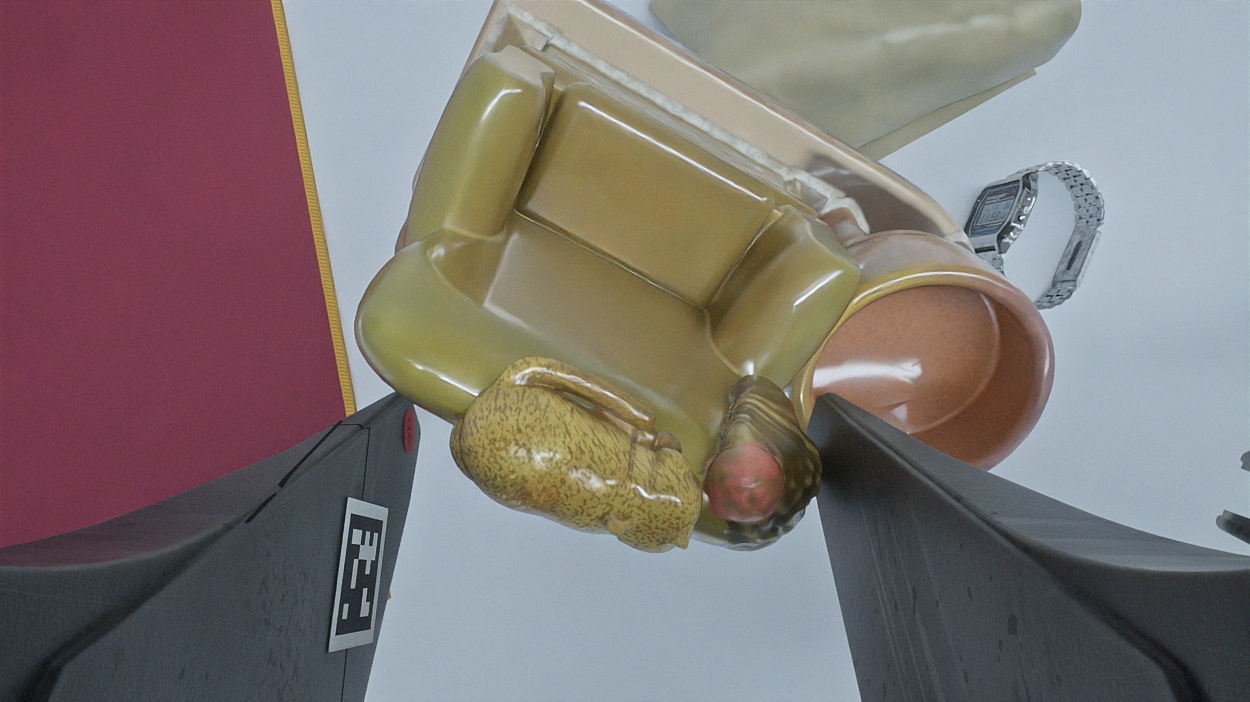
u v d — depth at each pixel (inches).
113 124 15.39
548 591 15.08
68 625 2.39
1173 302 15.51
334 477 4.29
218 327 15.17
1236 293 15.53
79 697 2.39
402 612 15.03
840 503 5.19
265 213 15.31
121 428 15.04
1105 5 15.85
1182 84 15.77
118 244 15.25
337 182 15.51
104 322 15.16
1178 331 15.47
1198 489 15.29
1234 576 2.10
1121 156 15.67
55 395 15.07
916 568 4.03
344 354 15.16
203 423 15.06
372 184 15.52
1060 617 2.81
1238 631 2.09
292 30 15.69
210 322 15.18
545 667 15.00
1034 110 15.71
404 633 15.01
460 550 15.11
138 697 2.68
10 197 15.29
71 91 15.42
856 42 13.13
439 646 15.00
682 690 14.99
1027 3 13.15
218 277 15.23
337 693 4.50
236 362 15.14
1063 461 15.30
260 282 15.23
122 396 15.08
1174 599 2.32
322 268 15.26
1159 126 15.71
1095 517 3.39
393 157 15.55
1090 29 15.82
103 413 15.06
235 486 3.74
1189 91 15.76
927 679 3.96
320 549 4.15
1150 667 2.37
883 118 14.41
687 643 15.04
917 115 14.87
